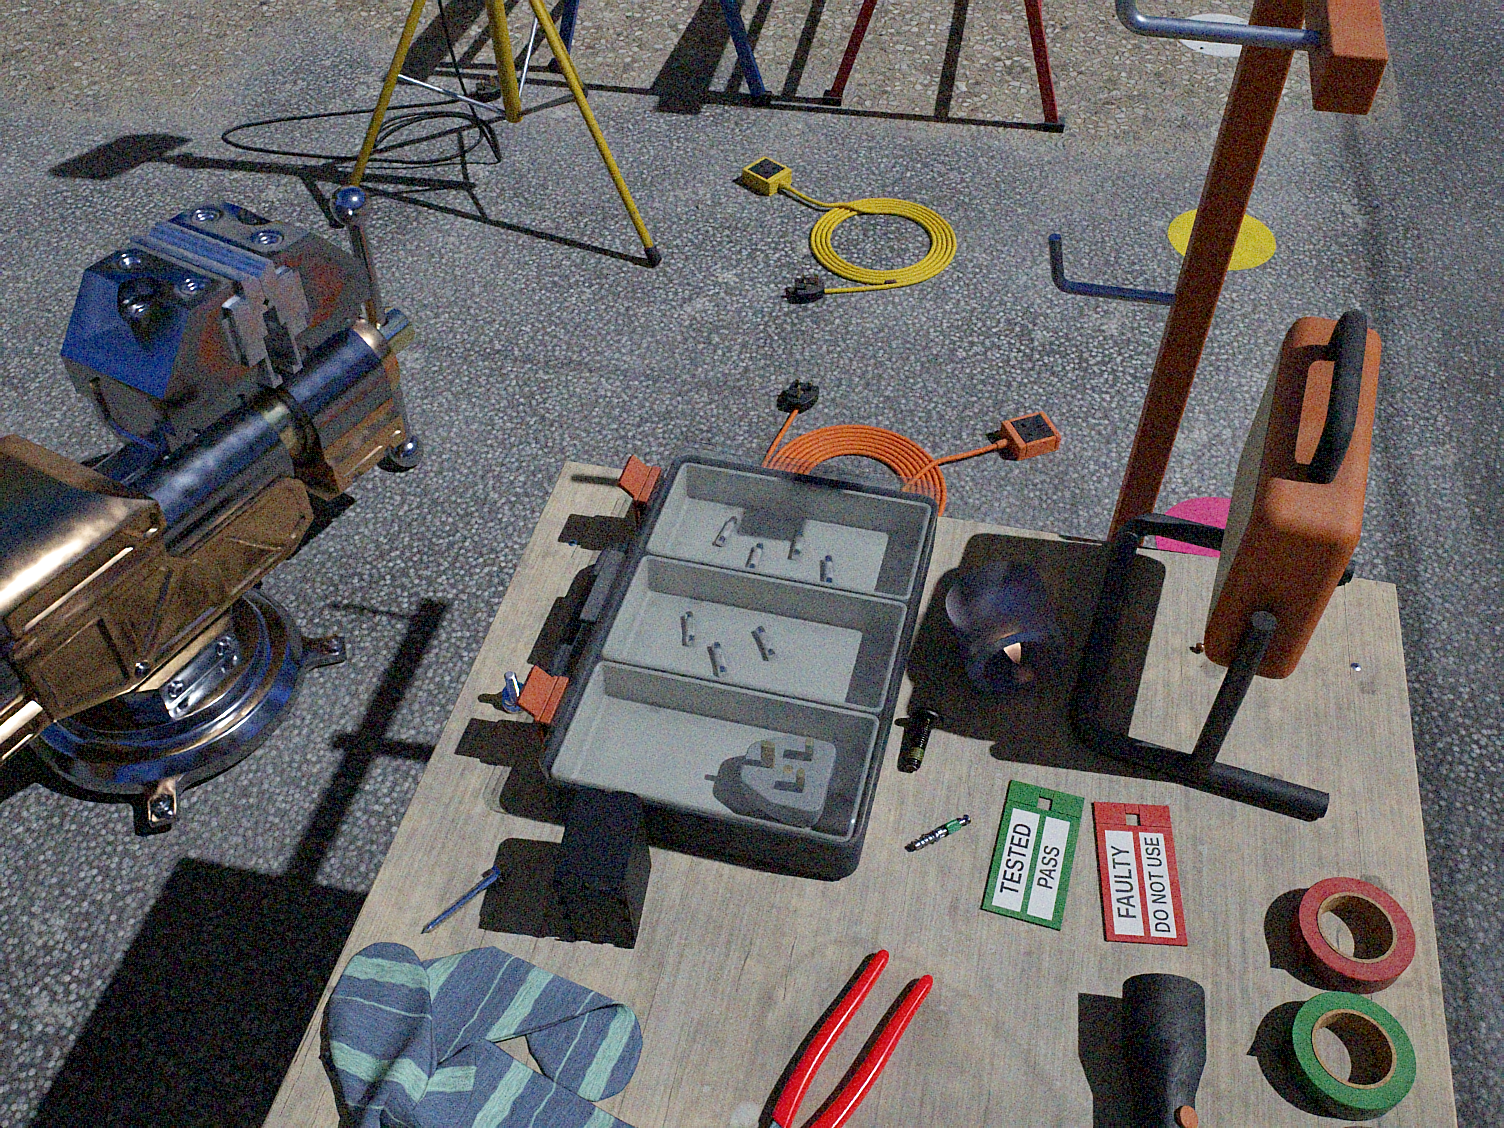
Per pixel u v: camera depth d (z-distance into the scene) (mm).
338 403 1801
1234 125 898
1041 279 2425
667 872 768
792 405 2186
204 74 2944
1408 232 2505
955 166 2670
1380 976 703
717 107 2828
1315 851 772
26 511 1453
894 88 2871
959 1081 687
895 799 798
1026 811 789
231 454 1679
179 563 1626
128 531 1503
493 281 2441
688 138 2750
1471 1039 1498
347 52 3001
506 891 762
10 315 2391
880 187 2625
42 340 2344
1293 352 733
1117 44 2983
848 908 752
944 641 877
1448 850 1654
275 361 1690
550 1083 685
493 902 757
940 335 2324
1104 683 852
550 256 2489
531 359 2295
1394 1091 663
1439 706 1796
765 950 736
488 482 2100
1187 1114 642
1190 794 798
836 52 2975
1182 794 798
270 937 1598
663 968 730
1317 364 722
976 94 2845
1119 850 771
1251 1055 694
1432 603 1914
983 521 2031
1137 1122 652
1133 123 2767
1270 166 2656
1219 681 852
